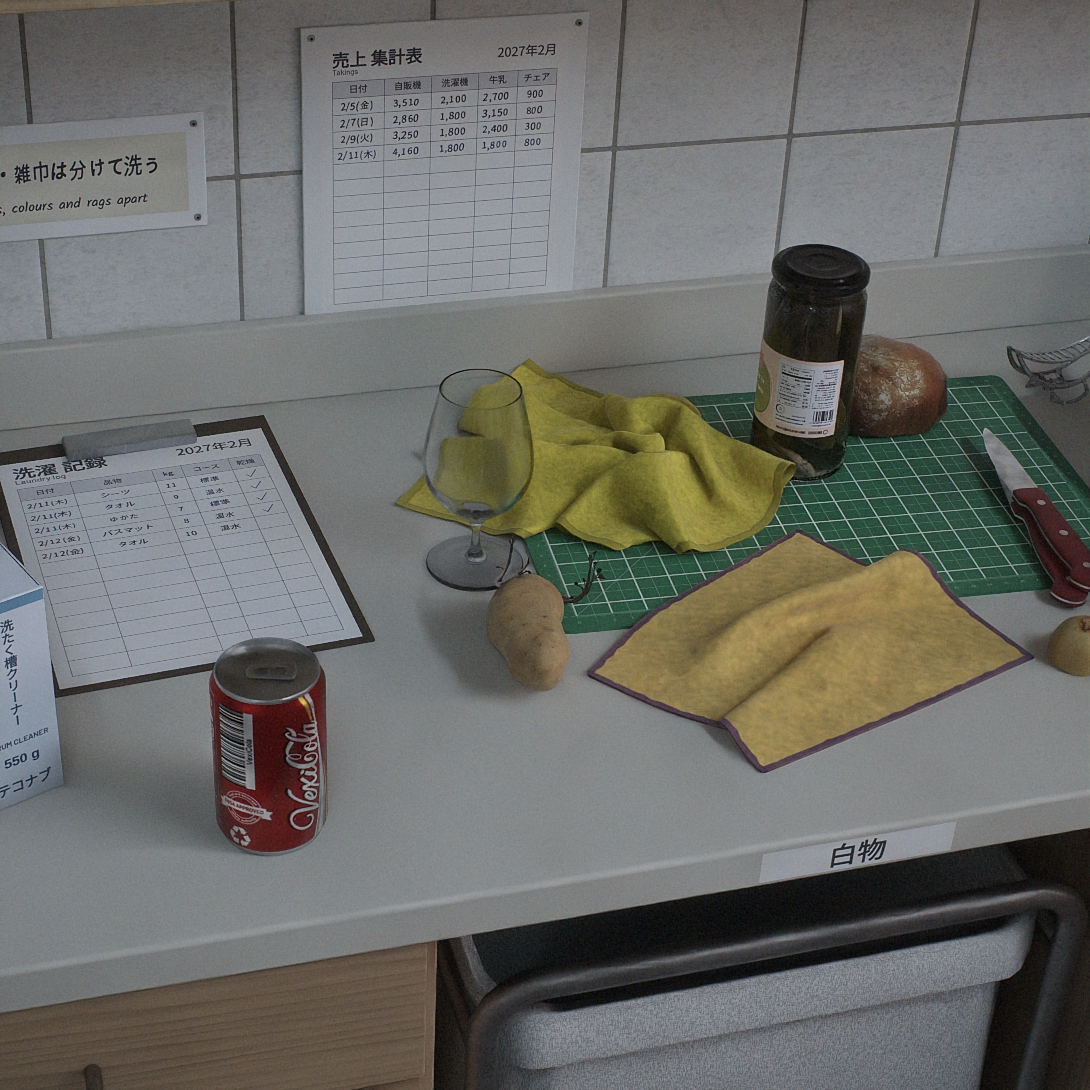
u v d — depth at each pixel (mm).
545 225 1694
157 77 1541
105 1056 1242
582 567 1523
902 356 1681
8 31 1490
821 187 1752
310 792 1245
